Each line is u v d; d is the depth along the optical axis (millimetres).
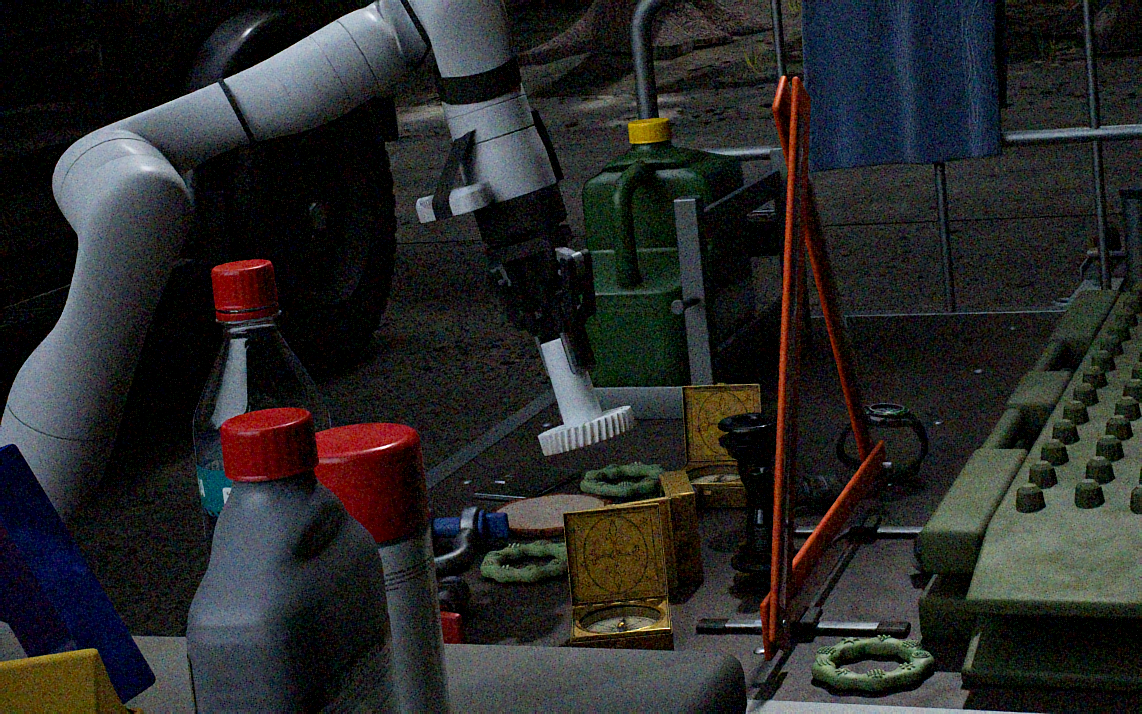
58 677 1047
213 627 889
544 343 1863
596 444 2240
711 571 1797
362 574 949
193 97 1789
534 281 1832
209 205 5200
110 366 1773
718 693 1197
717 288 2372
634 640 1606
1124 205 3197
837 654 1555
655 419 2318
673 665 1226
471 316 6288
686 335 2314
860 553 1805
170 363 6070
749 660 1588
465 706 1198
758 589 1726
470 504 2068
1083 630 1517
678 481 1795
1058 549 1526
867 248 6716
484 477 2159
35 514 1155
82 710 1042
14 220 4671
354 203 5867
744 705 1234
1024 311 2661
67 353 1757
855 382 1867
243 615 887
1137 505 1569
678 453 2173
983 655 1510
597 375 2348
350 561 941
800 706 1491
